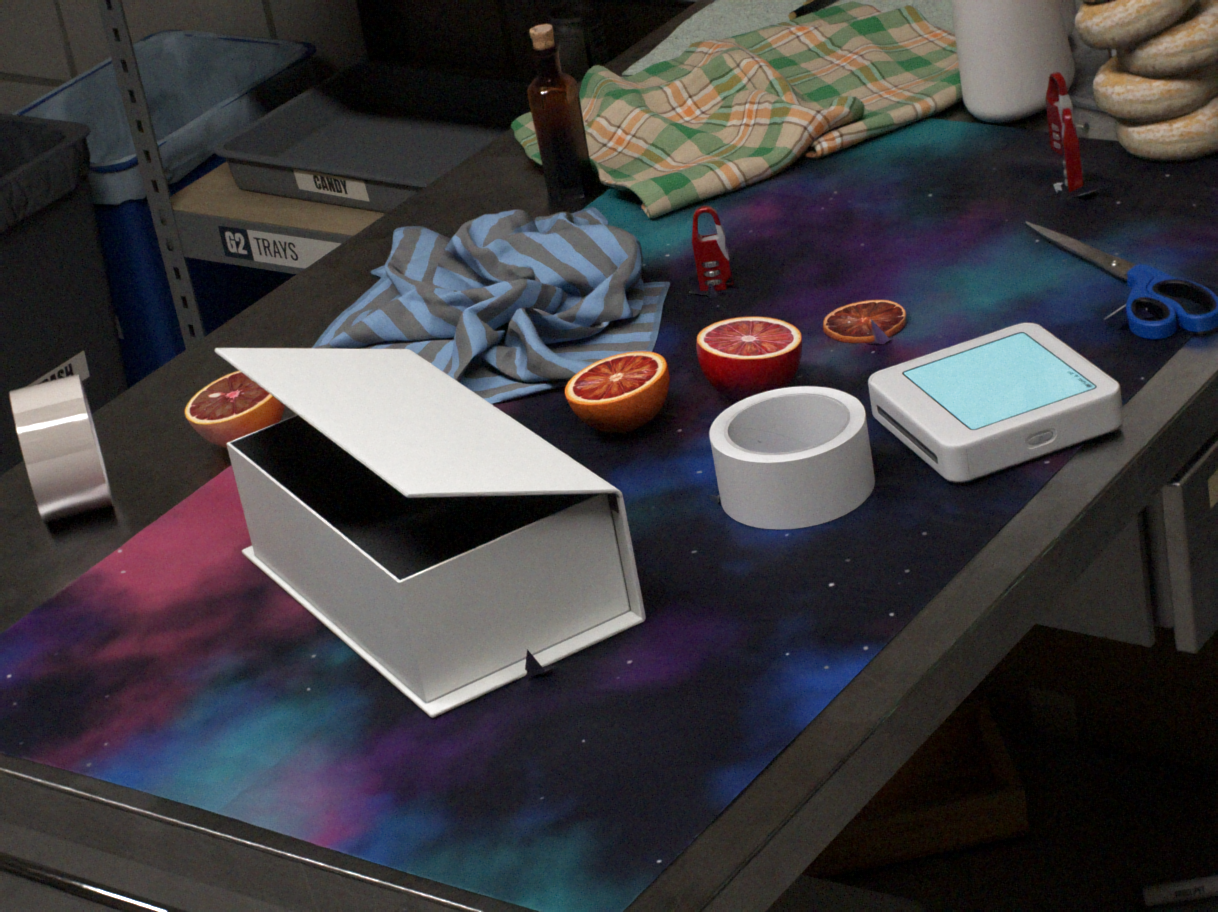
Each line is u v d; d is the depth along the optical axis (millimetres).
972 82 2484
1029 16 2451
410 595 1841
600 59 3729
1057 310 2195
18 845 3492
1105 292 2207
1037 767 2854
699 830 1717
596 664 1887
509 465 1884
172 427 2273
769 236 2386
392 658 1897
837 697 1812
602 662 1887
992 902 2690
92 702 1948
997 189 2390
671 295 2323
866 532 1969
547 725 1836
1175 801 2773
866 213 2393
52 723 1934
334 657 1946
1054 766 2851
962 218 2355
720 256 2301
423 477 1834
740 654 1868
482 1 3927
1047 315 2191
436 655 1865
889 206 2397
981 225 2339
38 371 3727
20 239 3662
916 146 2489
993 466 1999
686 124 2598
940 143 2486
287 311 2417
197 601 2038
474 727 1848
